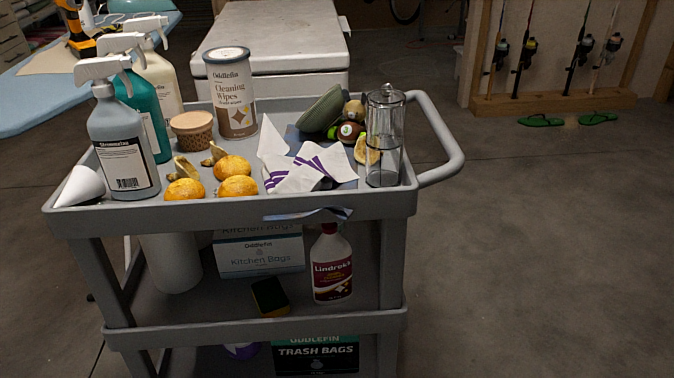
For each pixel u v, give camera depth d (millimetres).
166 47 966
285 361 1216
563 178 2318
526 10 2733
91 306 1714
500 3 2702
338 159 902
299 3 2086
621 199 2151
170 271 1038
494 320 1591
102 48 837
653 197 2155
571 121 2848
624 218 2033
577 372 1414
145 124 904
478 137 2718
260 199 774
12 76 1290
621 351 1470
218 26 1790
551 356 1464
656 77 3027
